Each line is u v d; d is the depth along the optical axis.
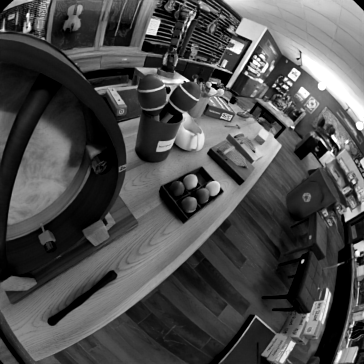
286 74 4.762
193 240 0.370
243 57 3.502
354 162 1.570
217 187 0.421
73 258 0.232
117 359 0.498
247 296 1.093
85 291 0.216
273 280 1.265
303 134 5.660
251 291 1.132
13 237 0.157
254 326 0.856
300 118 5.014
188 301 0.945
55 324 0.135
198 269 1.122
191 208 0.364
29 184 0.170
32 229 0.199
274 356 0.558
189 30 0.759
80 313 0.183
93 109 0.090
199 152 0.568
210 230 0.403
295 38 1.872
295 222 1.936
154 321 0.781
